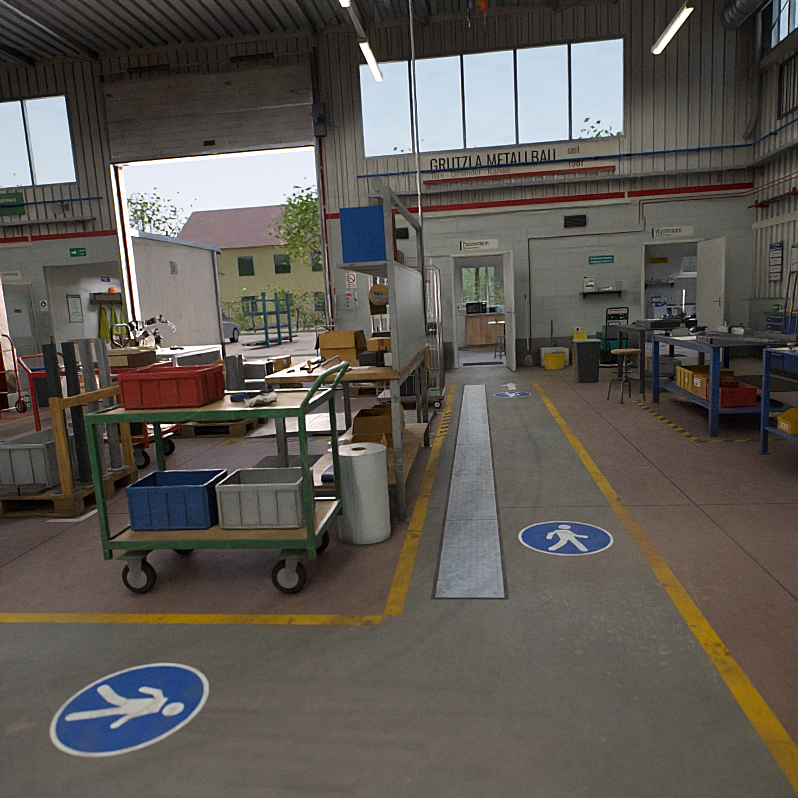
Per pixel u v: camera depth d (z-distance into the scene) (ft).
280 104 37.447
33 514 13.904
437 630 8.188
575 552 10.396
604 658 7.356
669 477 14.226
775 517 11.457
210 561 10.884
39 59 39.214
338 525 11.497
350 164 38.261
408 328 13.644
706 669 7.037
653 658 7.302
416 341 15.309
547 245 37.585
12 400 30.677
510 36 36.056
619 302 37.635
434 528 11.859
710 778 5.479
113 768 6.007
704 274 35.920
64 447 13.599
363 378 11.876
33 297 41.896
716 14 34.613
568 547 10.616
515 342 38.719
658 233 36.748
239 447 19.877
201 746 6.244
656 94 35.600
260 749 6.154
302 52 36.516
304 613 8.845
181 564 10.824
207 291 53.190
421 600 9.034
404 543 11.200
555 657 7.432
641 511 12.152
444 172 37.527
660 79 35.548
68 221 40.365
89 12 33.574
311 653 7.811
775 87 32.767
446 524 12.027
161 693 7.151
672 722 6.210
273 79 37.262
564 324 38.211
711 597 8.654
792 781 5.394
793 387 25.156
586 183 36.836
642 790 5.389
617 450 16.883
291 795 5.551
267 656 7.799
